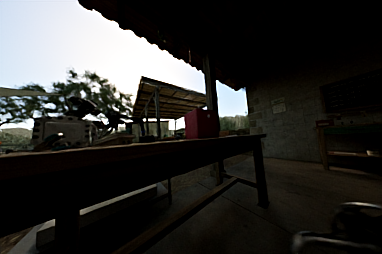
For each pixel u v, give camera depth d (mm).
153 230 586
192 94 3549
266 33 1947
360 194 1053
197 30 1707
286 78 2554
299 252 222
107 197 248
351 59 1822
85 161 195
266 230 734
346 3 1328
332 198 1022
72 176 215
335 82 1946
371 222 231
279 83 2671
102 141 409
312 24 1569
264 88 2958
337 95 1933
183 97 3959
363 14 1725
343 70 1890
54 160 172
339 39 1921
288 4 1563
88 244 721
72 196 212
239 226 781
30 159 157
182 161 403
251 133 3274
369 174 1475
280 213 879
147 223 870
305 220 793
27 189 180
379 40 1621
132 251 482
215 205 1038
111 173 257
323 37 2073
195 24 1620
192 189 1396
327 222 763
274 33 1972
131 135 474
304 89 2303
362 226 229
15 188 173
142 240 531
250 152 3335
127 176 279
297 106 2398
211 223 826
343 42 1887
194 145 386
